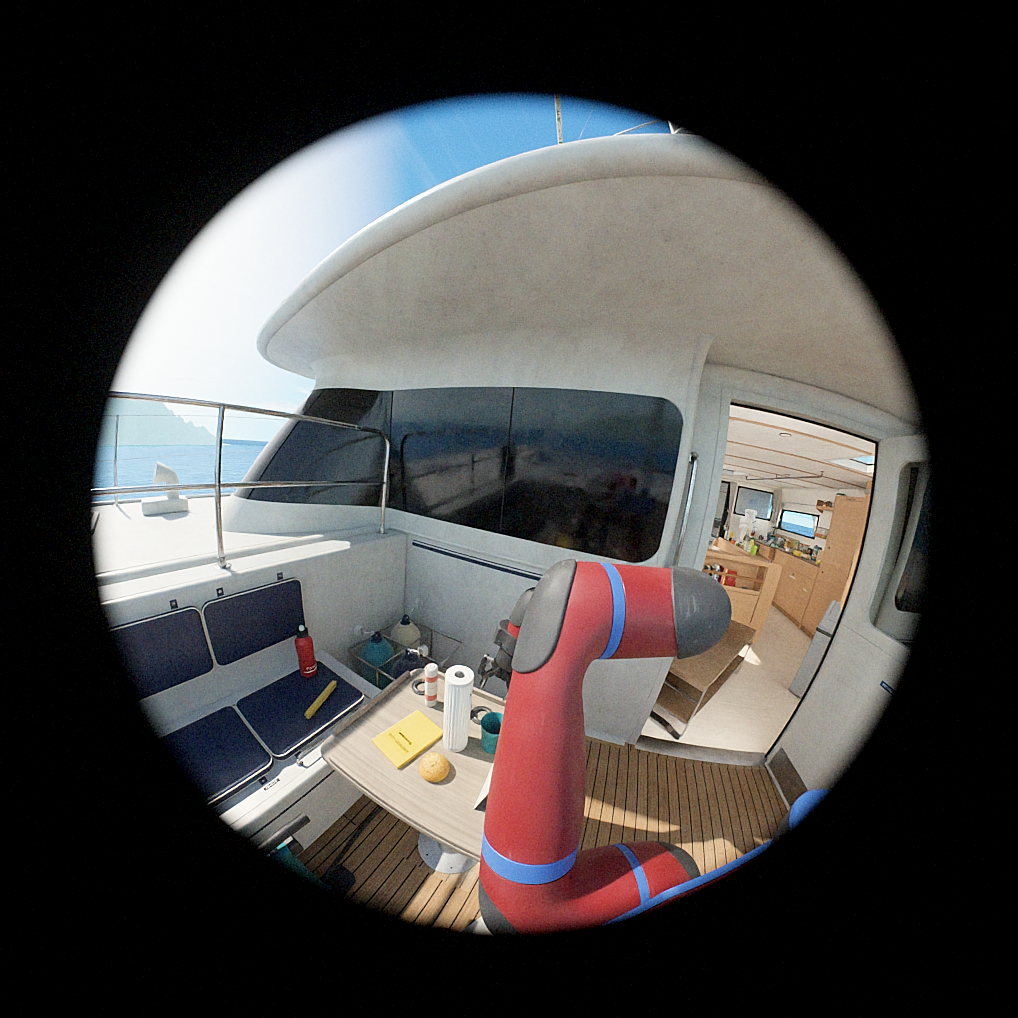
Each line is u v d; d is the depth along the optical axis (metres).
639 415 1.060
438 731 0.621
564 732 0.199
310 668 0.904
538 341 1.057
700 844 0.619
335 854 0.511
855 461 1.543
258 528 1.164
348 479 1.504
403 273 0.685
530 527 1.336
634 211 0.386
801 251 0.292
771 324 0.565
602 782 1.018
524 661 0.233
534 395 1.206
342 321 0.972
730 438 2.018
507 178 0.358
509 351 1.145
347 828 0.634
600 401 1.107
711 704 1.536
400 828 0.700
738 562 2.433
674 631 0.233
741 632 1.780
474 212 0.460
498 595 1.469
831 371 0.625
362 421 1.509
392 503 1.648
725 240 0.371
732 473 4.304
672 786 0.955
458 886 0.514
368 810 0.741
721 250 0.402
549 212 0.438
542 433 1.227
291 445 1.309
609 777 1.045
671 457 1.045
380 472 1.612
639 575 0.260
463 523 1.475
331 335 1.101
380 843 0.615
